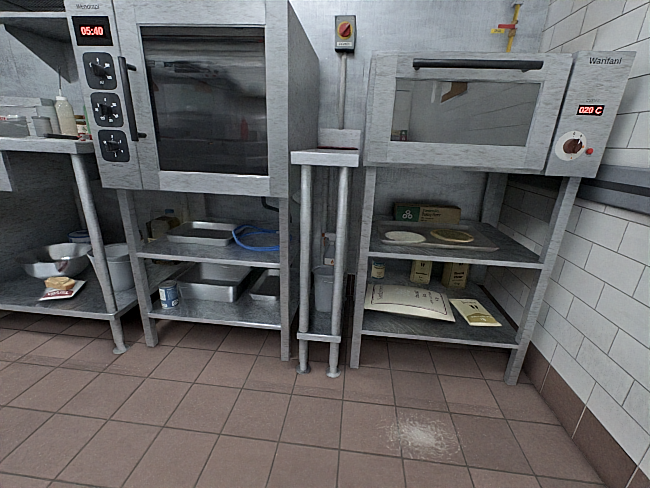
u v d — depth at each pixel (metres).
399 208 1.567
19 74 1.715
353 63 1.521
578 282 1.068
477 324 1.297
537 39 1.409
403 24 1.445
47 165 1.254
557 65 0.851
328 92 1.577
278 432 1.026
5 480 0.854
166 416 1.067
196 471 0.896
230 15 0.891
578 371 1.038
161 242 1.383
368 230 1.116
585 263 1.043
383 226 1.476
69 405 1.094
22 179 1.165
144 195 1.878
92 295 1.441
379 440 1.012
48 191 1.753
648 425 0.789
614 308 0.915
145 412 1.079
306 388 1.212
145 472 0.888
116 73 0.978
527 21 1.391
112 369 1.268
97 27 0.938
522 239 1.441
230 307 1.426
